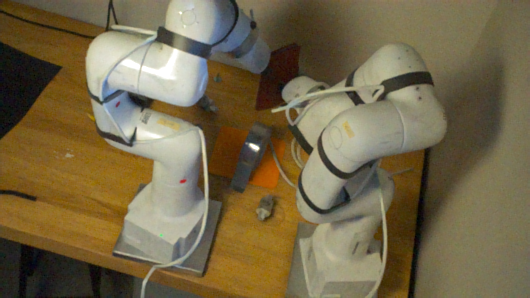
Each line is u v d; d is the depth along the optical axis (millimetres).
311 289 1328
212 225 1396
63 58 1660
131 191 1441
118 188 1440
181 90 991
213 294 1344
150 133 1163
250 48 1241
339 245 1271
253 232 1423
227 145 1559
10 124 1503
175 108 1614
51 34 1707
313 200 1097
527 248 887
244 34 1225
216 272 1348
